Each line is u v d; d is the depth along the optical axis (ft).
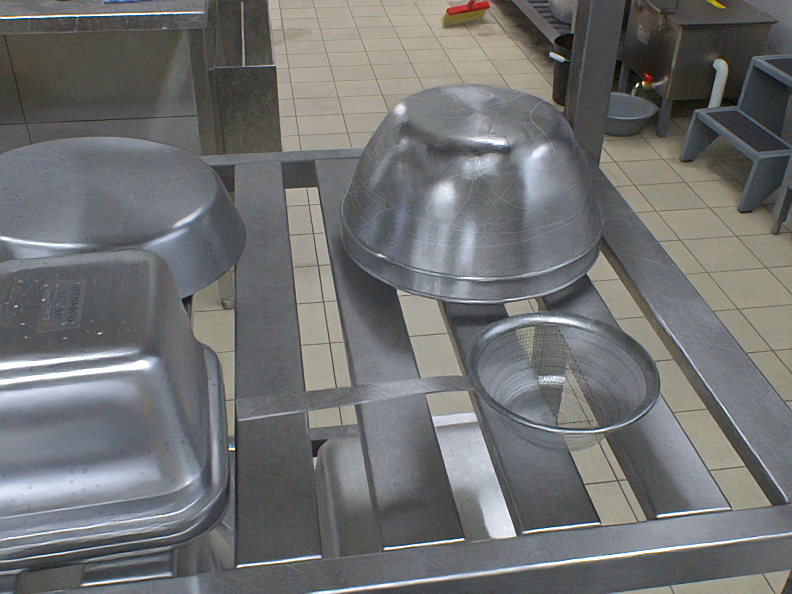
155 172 2.492
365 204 2.367
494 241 2.219
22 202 2.274
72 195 2.331
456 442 3.212
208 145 7.088
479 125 2.299
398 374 2.037
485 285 2.276
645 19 11.615
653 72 11.499
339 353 7.544
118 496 1.549
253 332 2.164
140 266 1.694
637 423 1.910
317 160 2.996
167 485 1.566
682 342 2.161
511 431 1.857
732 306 8.250
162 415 1.511
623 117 11.237
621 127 11.379
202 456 1.634
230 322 7.896
